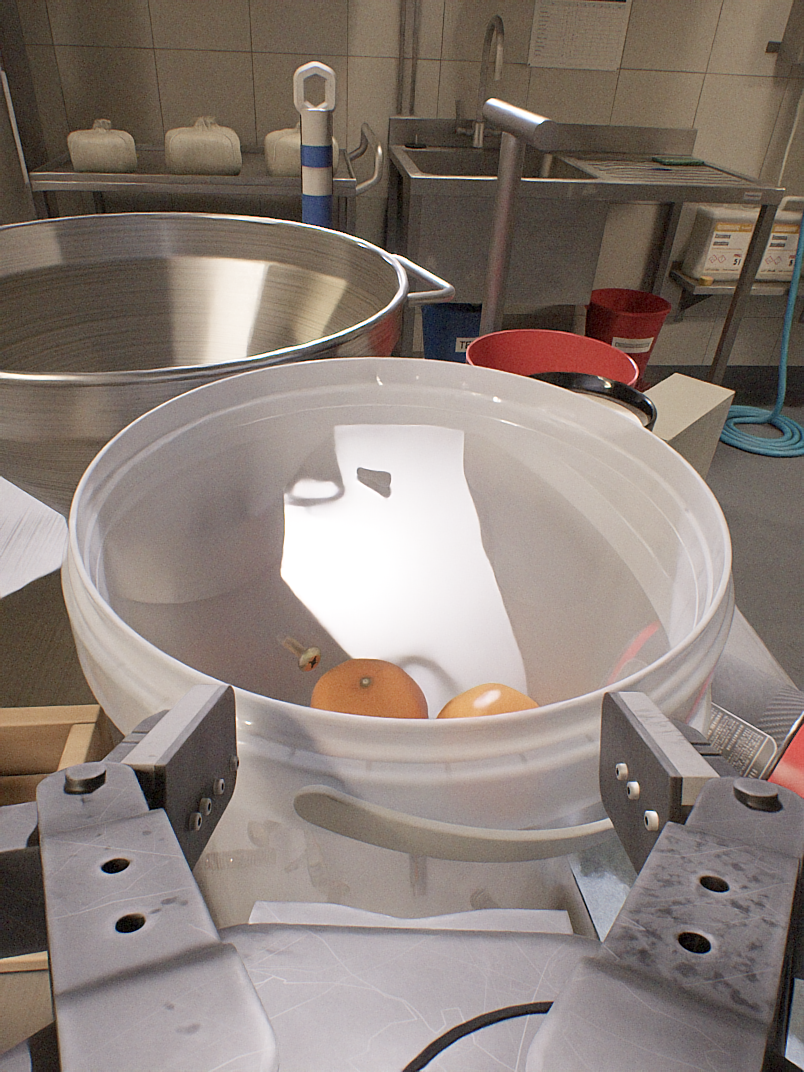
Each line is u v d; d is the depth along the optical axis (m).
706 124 2.373
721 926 0.057
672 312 2.748
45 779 0.093
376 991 0.058
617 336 2.388
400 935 0.065
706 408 1.975
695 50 2.245
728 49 2.251
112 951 0.054
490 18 2.148
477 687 0.325
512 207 0.748
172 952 0.054
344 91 2.223
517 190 0.741
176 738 0.109
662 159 2.247
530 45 2.193
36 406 0.296
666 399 2.013
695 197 1.931
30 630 0.436
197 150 1.799
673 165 2.253
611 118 2.337
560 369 0.615
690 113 2.349
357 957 0.062
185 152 1.797
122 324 0.536
